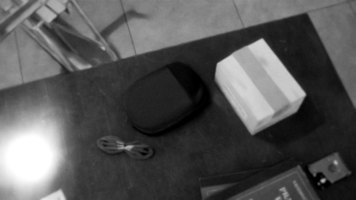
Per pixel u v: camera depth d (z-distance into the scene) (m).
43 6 1.969
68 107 1.302
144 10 2.526
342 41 2.408
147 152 1.224
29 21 2.219
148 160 1.229
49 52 2.232
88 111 1.295
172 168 1.217
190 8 2.524
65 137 1.263
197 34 2.450
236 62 1.225
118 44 2.437
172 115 1.230
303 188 1.159
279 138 1.245
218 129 1.261
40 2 1.965
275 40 1.379
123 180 1.207
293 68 1.336
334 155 1.215
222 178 1.189
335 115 1.270
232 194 1.157
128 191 1.194
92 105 1.303
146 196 1.187
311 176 1.193
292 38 1.380
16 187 1.207
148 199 1.184
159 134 1.260
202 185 1.182
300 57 1.351
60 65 2.391
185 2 2.542
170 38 2.444
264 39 1.381
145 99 1.241
